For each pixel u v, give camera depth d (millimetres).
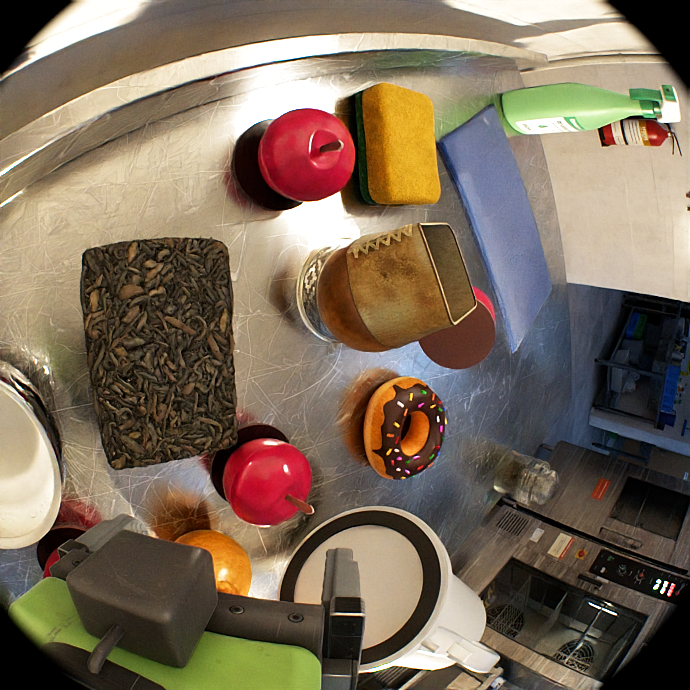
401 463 359
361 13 271
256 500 247
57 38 108
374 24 315
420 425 387
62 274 200
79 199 197
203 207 250
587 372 3308
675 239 1591
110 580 68
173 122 222
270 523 259
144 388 225
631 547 1587
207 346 247
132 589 67
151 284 218
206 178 247
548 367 616
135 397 222
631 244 1891
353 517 344
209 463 285
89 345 199
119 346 212
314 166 228
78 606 62
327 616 114
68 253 200
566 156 1958
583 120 360
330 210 311
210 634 80
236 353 285
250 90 246
